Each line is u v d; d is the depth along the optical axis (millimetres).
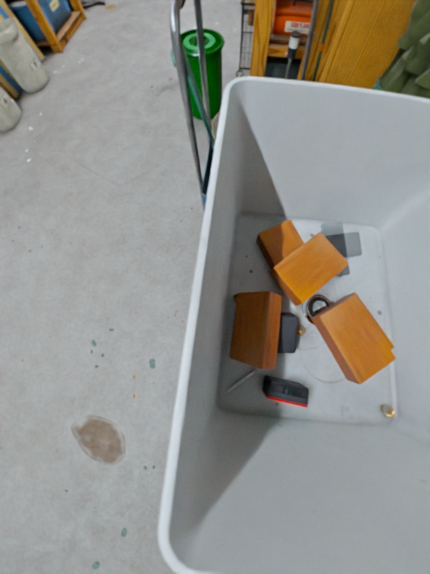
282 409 432
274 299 402
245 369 456
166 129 1404
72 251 1144
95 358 980
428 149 330
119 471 843
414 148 333
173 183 1269
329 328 394
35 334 1013
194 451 228
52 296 1070
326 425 401
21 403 919
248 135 356
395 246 487
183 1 355
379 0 468
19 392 933
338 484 235
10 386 940
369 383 443
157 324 1025
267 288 509
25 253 1145
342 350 382
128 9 1941
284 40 953
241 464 262
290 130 339
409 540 158
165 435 884
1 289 1084
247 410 431
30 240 1169
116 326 1023
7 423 892
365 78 646
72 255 1137
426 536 161
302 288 418
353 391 439
